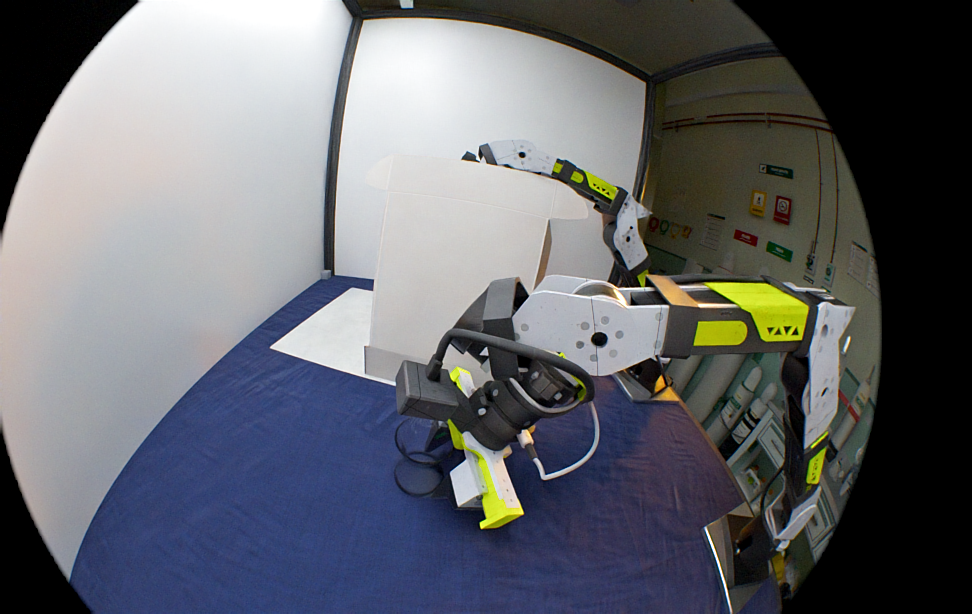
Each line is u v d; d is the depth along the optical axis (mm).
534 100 580
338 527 223
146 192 175
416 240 363
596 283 190
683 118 1224
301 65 365
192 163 239
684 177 1466
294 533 203
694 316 111
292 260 648
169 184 211
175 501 171
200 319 349
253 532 187
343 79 544
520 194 321
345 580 172
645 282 181
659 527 218
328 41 394
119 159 106
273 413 341
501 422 208
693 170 1329
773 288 90
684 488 267
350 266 891
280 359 454
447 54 519
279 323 566
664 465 318
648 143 564
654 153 1720
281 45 267
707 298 123
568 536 232
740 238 974
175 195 231
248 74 246
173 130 172
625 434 388
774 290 87
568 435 385
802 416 63
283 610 124
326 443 319
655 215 1971
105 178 97
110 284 154
